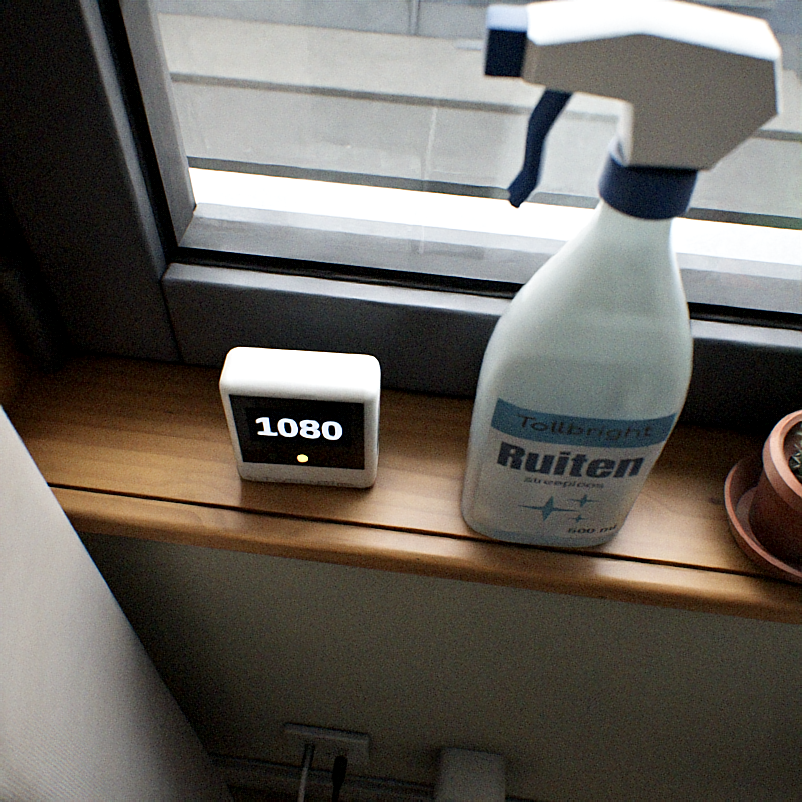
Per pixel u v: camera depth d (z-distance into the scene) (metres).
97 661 0.386
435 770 0.774
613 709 0.580
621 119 0.249
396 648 0.543
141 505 0.416
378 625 0.516
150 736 0.476
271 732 0.744
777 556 0.403
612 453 0.339
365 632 0.528
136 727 0.447
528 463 0.350
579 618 0.470
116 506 0.415
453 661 0.548
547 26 0.218
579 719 0.607
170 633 0.576
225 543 0.414
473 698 0.601
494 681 0.567
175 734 0.538
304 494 0.424
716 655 0.485
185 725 0.575
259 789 0.889
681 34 0.212
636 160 0.242
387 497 0.425
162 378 0.476
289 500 0.421
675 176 0.244
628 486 0.362
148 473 0.430
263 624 0.540
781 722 0.558
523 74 0.226
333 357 0.373
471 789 0.685
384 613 0.500
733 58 0.215
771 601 0.392
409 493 0.427
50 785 0.314
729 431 0.464
